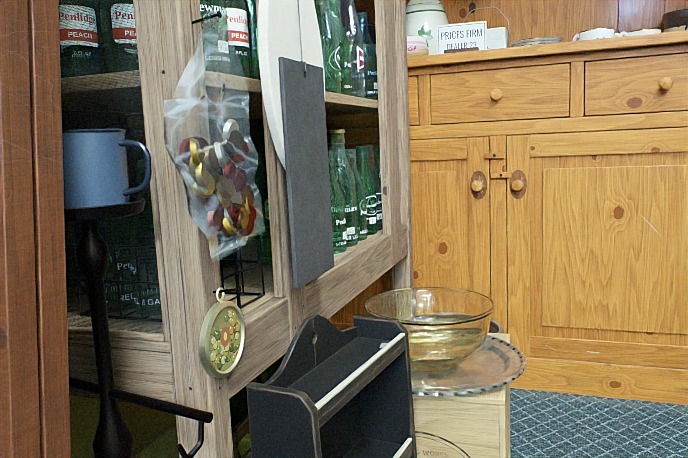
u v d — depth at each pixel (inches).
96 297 23.19
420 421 36.30
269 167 31.65
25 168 18.51
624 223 56.23
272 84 28.95
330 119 61.11
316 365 29.15
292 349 27.13
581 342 59.15
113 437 23.76
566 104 56.33
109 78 25.65
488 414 34.95
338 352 30.89
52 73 19.47
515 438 51.99
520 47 56.08
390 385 32.86
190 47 23.91
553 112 56.84
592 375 59.27
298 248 31.02
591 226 57.28
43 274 19.19
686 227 54.47
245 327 28.53
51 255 19.48
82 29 28.56
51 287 19.49
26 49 18.51
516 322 61.08
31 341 18.77
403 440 33.00
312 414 23.12
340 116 60.71
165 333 25.94
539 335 60.74
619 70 54.35
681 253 54.93
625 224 56.21
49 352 19.43
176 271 25.09
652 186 54.93
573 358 59.65
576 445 50.36
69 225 37.64
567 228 58.07
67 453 20.18
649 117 54.10
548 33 72.57
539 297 60.17
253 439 24.66
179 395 26.04
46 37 19.23
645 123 54.28
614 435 51.71
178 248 24.88
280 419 23.84
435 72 60.14
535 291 60.22
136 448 45.31
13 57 18.07
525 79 57.26
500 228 60.21
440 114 60.58
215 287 25.78
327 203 34.94
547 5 72.14
